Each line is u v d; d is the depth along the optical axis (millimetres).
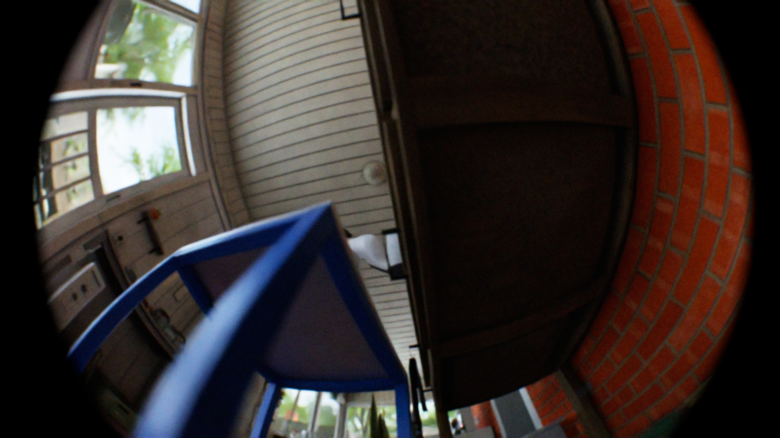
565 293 365
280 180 2202
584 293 352
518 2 183
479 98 225
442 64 225
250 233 239
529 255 319
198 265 287
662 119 148
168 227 1092
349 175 2223
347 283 266
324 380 402
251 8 1431
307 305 312
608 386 243
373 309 319
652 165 211
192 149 1436
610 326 333
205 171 1644
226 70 1703
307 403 2307
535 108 227
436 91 222
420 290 330
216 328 66
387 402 3379
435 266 315
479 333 355
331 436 2339
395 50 204
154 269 194
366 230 2427
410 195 261
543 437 307
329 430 2406
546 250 319
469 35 210
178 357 597
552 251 321
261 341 81
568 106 224
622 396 163
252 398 1033
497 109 229
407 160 247
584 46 198
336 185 2251
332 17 1635
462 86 220
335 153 2143
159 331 536
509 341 385
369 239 877
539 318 358
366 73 1890
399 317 2889
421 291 331
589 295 358
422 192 260
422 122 233
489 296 343
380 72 228
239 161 2097
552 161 268
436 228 295
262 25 1562
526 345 396
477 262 317
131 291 126
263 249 277
